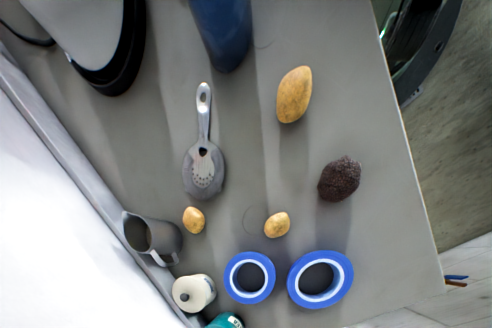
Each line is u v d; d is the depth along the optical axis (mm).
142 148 330
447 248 873
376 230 285
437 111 695
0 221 217
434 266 284
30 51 311
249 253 322
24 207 246
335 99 234
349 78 223
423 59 626
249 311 427
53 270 242
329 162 264
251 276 384
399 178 251
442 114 695
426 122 716
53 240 259
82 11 214
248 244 355
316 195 287
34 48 307
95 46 244
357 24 204
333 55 218
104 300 284
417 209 260
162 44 258
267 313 415
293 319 403
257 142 278
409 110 714
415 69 640
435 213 829
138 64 273
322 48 218
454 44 620
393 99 220
